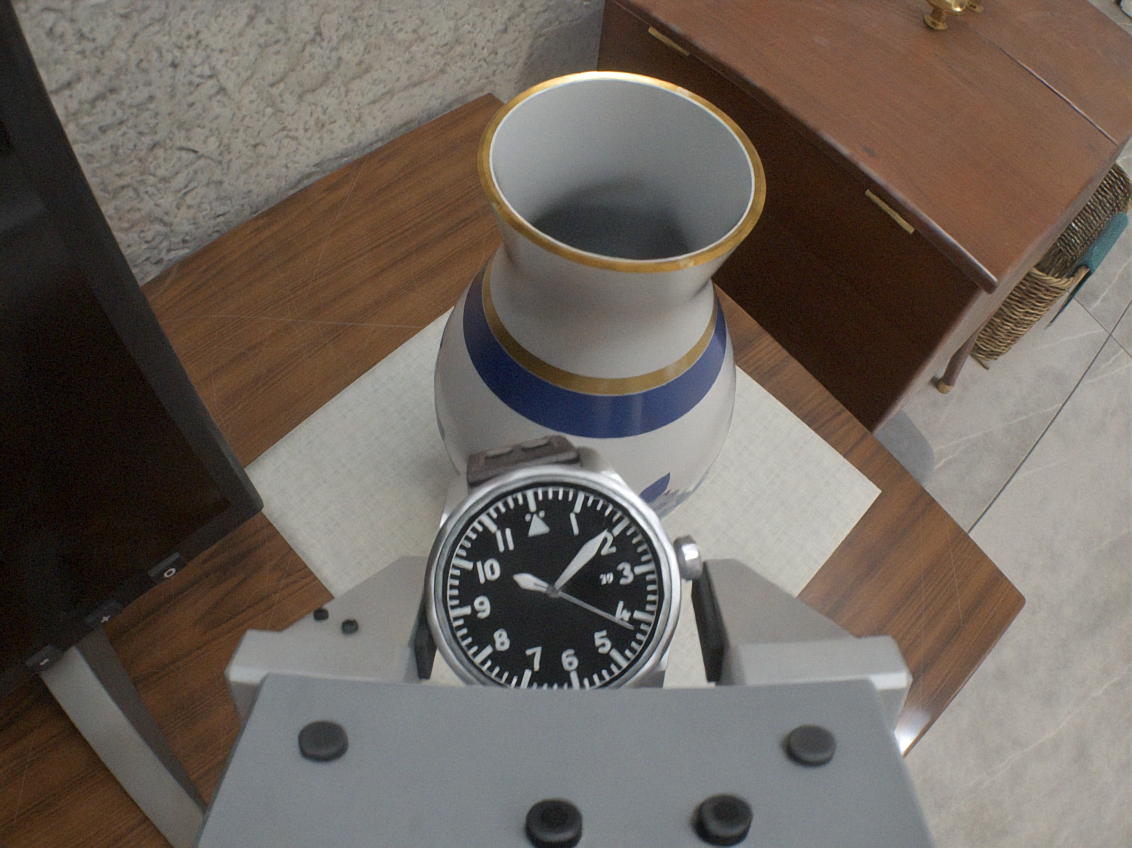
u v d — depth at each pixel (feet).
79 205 0.548
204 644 1.187
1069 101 1.630
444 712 0.319
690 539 0.448
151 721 1.095
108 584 0.927
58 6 1.012
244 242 1.570
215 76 1.356
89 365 0.668
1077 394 3.600
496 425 0.904
